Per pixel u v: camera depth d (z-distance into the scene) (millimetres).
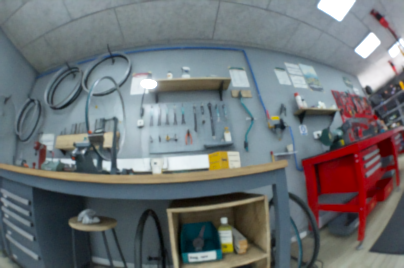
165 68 1660
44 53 1276
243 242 655
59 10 850
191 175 604
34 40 989
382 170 981
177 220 890
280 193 612
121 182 565
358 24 1039
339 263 446
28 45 984
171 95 1542
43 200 569
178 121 1432
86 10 1032
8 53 727
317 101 1743
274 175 642
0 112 780
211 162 763
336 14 1038
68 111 1380
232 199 738
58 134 1275
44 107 1361
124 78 1442
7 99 875
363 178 618
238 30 1675
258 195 714
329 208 913
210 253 618
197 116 1465
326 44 1678
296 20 1397
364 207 542
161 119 1424
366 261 264
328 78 1990
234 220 1103
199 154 1362
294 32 1601
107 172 854
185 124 1427
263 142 1452
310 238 1026
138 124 1375
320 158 1103
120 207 1131
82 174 551
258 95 1631
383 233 337
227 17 1483
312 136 1536
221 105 1529
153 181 581
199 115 1471
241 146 1419
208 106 1460
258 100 1618
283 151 1438
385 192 739
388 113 2237
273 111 1590
